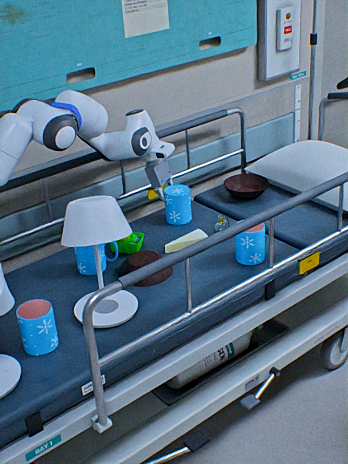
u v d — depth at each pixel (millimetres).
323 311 2532
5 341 1818
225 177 2922
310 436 2411
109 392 1740
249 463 2317
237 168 2953
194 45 2498
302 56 2982
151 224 2390
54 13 2087
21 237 2215
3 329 1868
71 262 2181
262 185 2578
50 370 1696
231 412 2544
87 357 1734
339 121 3369
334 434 2413
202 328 1913
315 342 2431
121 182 2515
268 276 2047
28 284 2074
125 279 1550
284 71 2868
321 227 2293
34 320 1698
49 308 1773
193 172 2748
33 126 1823
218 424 2492
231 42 2615
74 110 1863
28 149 2235
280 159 2612
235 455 2353
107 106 2385
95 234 1699
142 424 2059
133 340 1660
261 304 2057
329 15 3036
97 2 2172
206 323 1918
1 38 2001
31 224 2315
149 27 2338
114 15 2230
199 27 2485
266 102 2928
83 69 2267
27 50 2068
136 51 2336
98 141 2150
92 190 2438
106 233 1706
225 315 1963
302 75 3026
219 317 1948
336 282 2712
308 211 2407
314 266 2049
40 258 2420
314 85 3089
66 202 2381
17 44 2041
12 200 2260
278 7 2711
